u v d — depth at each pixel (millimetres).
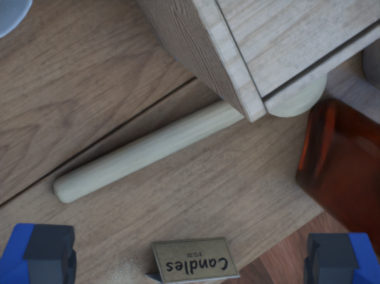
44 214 534
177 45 445
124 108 521
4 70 471
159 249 586
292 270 1829
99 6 478
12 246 161
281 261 1797
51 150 512
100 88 506
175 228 593
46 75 485
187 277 576
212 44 357
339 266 157
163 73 522
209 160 575
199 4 342
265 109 388
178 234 597
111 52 497
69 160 525
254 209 620
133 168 517
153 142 515
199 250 600
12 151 500
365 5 384
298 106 538
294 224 649
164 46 492
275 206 629
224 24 352
